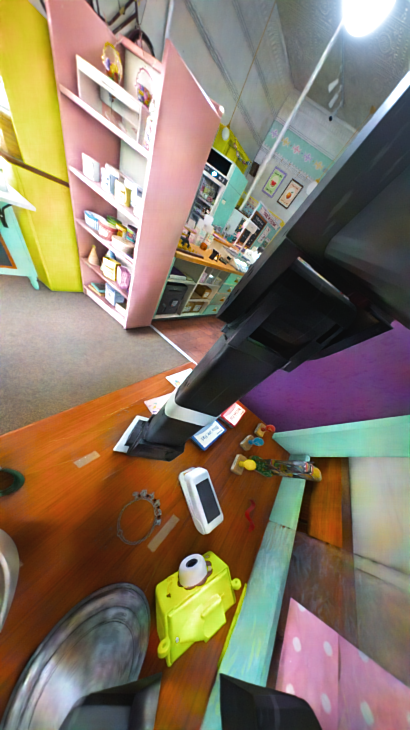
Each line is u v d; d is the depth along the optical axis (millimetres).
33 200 979
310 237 63
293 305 84
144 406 370
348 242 50
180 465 330
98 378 1189
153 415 230
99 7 2031
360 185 50
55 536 208
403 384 322
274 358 108
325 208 56
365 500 347
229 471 371
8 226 1009
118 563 218
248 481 378
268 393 524
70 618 175
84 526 224
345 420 433
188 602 193
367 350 322
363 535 300
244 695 80
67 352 1198
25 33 624
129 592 203
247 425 485
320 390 423
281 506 354
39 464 239
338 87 2938
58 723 135
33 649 161
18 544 192
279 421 571
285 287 79
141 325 1729
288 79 3391
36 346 1121
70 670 151
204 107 649
